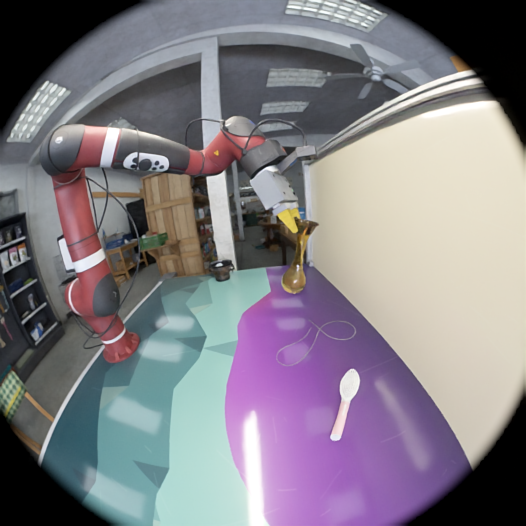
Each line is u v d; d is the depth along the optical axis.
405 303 0.426
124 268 3.444
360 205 0.619
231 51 0.975
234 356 0.570
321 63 1.263
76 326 1.712
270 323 0.734
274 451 0.255
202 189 3.145
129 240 3.977
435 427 0.151
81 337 1.500
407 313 0.415
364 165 0.520
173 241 2.404
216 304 0.922
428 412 0.205
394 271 0.476
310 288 0.992
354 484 0.126
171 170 0.334
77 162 0.157
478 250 0.158
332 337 0.602
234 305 0.899
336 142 0.605
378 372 0.406
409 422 0.214
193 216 2.462
